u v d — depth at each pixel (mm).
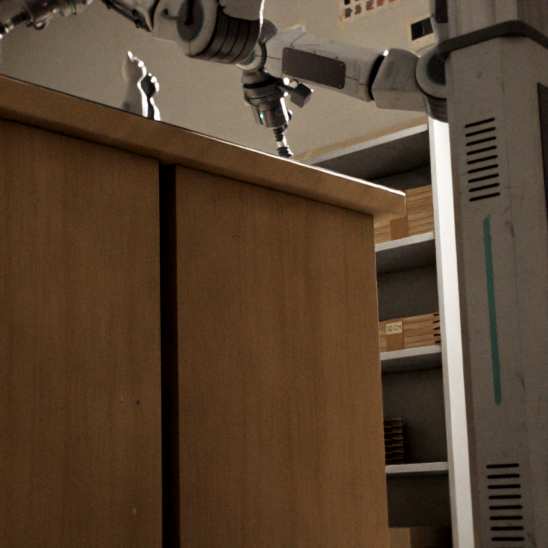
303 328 1790
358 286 1904
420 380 3441
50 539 1400
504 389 1304
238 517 1629
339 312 1859
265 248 1756
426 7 3618
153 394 1552
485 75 1376
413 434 3433
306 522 1727
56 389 1440
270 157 1751
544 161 1358
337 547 1768
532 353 1299
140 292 1563
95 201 1532
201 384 1617
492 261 1336
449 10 1458
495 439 1303
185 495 1565
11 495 1371
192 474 1580
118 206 1559
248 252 1728
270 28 1787
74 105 1493
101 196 1541
